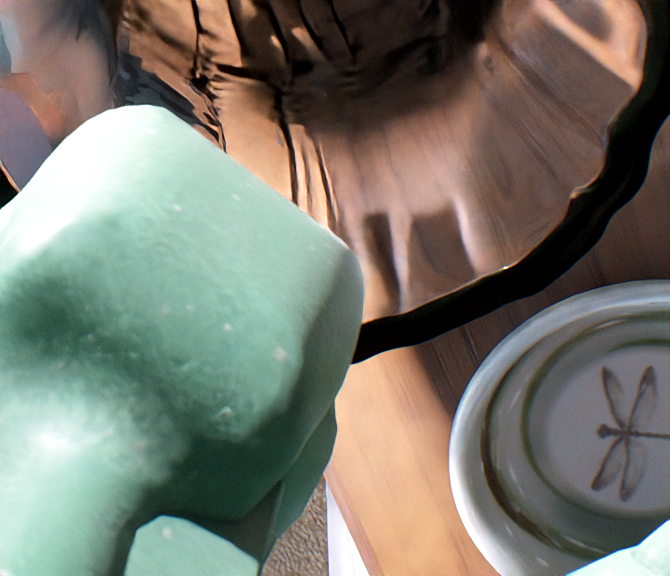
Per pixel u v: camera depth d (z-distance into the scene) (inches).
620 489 13.38
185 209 2.07
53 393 1.98
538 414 13.23
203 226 2.07
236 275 2.03
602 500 13.44
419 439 13.90
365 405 13.87
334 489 14.28
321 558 54.80
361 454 14.05
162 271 1.98
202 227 2.06
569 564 13.44
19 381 1.99
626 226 12.91
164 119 2.30
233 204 2.15
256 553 1.99
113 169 2.11
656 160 12.67
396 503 14.17
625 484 13.35
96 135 2.23
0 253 2.04
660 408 13.05
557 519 13.50
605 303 12.18
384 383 13.76
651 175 12.72
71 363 1.97
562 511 13.49
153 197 2.06
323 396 2.05
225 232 2.08
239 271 2.04
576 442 13.29
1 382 1.99
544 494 13.46
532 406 13.20
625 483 13.35
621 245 12.97
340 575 27.15
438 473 13.99
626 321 12.73
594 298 12.20
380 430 13.93
